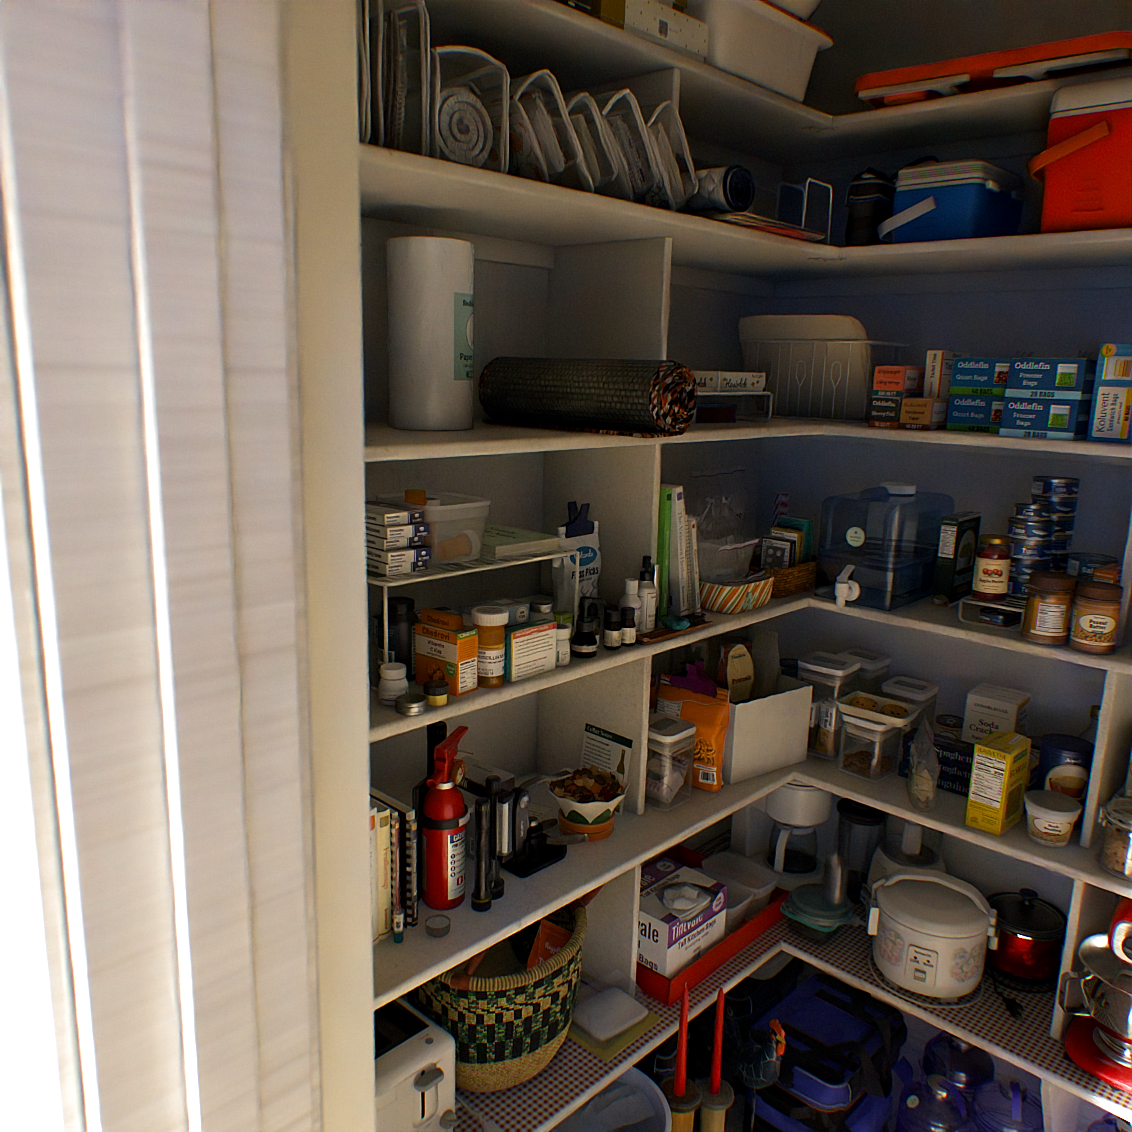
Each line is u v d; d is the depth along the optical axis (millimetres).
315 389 581
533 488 1925
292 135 474
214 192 426
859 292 2245
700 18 1653
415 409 1432
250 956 507
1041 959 2019
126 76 396
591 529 1763
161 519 433
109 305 412
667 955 1945
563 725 1993
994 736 1886
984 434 1760
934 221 1798
